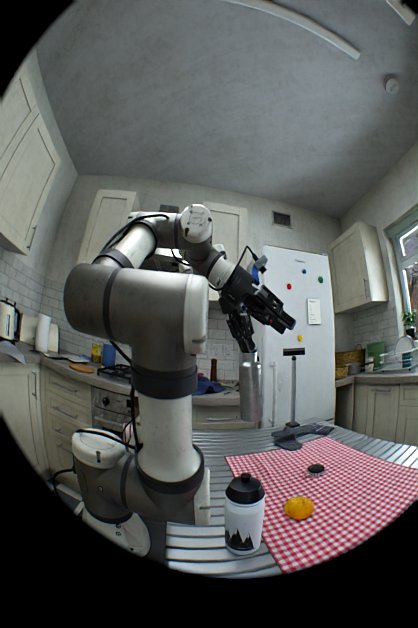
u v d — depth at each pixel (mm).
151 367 162
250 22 759
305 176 1916
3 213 545
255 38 852
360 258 1726
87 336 1336
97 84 963
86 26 534
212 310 1719
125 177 1905
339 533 146
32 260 1118
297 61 958
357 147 1492
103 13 514
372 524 127
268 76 1083
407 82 800
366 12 514
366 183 1867
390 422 813
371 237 1765
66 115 1085
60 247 1476
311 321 1226
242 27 790
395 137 1272
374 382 1035
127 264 236
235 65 1024
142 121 1359
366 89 1000
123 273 185
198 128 1480
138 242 294
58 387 726
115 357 1294
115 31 664
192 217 356
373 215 1891
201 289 187
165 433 159
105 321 164
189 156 1744
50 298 1301
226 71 1063
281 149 1651
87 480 117
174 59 954
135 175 1909
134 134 1460
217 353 1600
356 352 1536
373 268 1635
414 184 1310
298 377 1094
